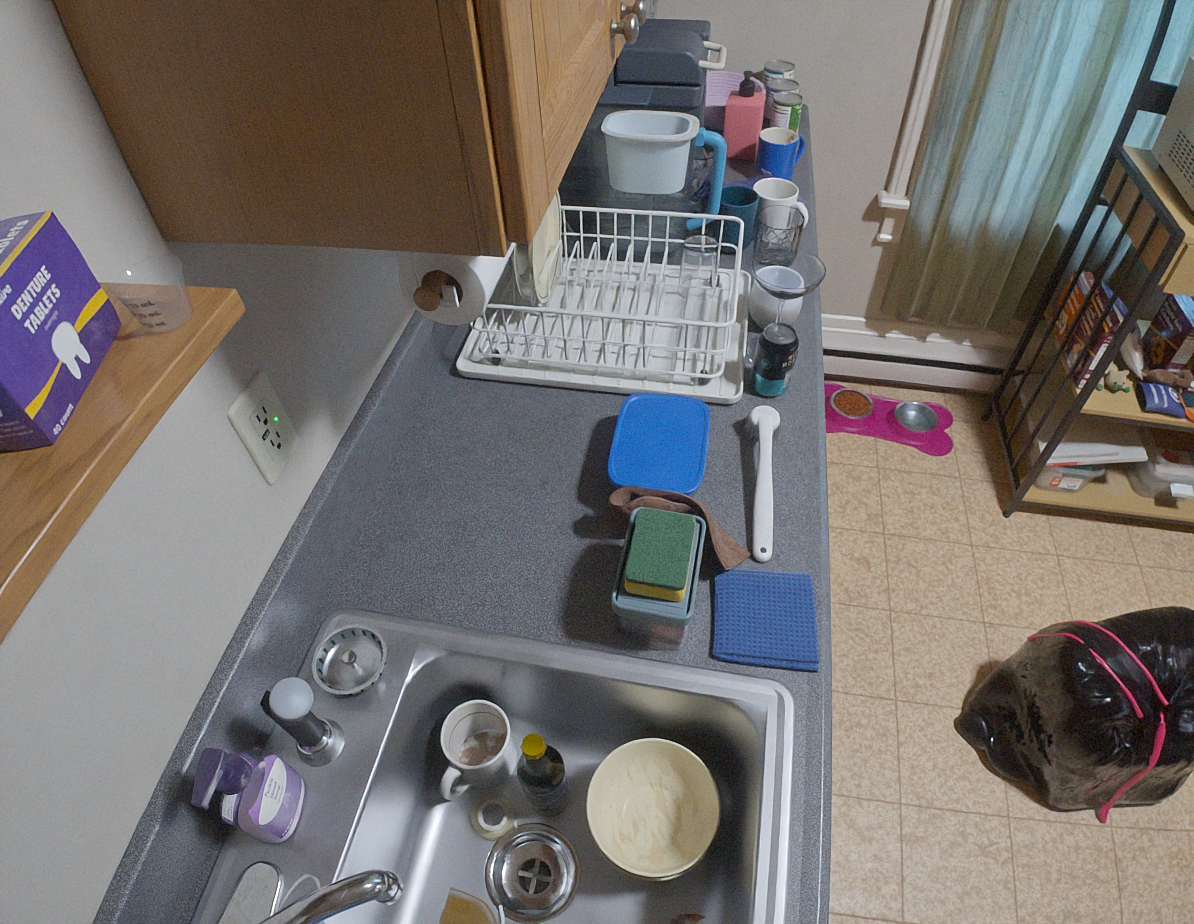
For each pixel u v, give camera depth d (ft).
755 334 3.710
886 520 6.466
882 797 4.878
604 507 3.008
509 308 3.254
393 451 3.268
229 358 2.155
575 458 3.201
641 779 2.680
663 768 2.673
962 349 7.067
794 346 3.167
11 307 1.056
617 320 3.673
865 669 5.532
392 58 1.322
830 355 7.506
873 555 6.226
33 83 1.328
